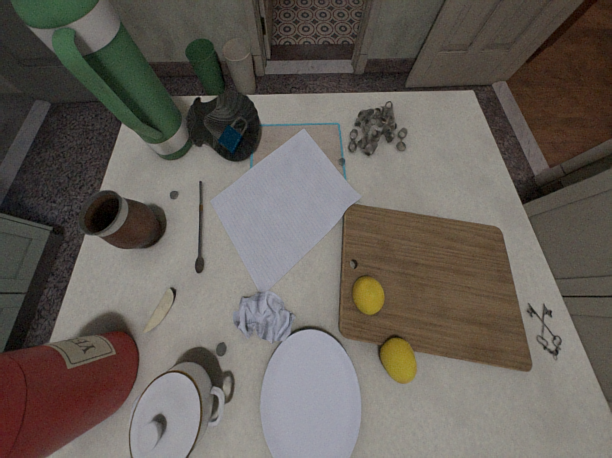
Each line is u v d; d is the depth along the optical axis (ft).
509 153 4.486
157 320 1.033
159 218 1.222
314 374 0.953
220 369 0.974
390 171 1.358
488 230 1.168
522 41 4.253
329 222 1.226
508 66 4.732
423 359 1.001
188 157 1.369
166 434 0.688
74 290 1.081
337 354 0.973
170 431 0.692
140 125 0.969
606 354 2.584
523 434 0.911
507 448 0.894
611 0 6.562
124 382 0.889
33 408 0.587
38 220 3.802
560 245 3.008
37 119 4.589
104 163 4.235
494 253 1.123
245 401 0.935
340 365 0.963
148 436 0.642
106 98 0.816
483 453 0.887
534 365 1.000
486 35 4.103
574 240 2.855
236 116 1.367
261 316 1.024
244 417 0.915
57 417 0.643
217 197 1.272
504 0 3.610
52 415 0.630
